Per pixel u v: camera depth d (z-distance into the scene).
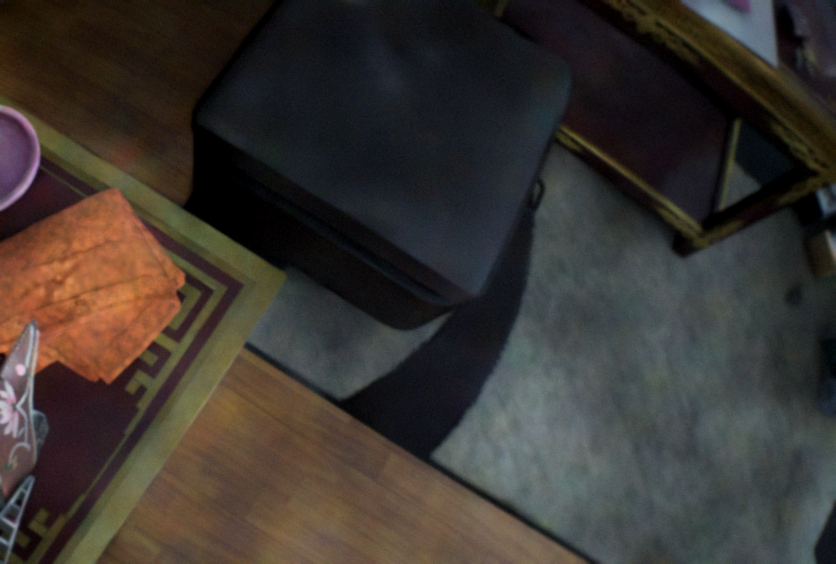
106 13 1.447
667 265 1.244
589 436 1.138
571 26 1.307
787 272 1.233
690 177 1.192
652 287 1.229
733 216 1.040
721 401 1.145
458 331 1.210
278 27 0.931
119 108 1.369
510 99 0.894
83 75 1.396
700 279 1.232
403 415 1.164
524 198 0.865
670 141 1.218
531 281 1.238
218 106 0.893
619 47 1.293
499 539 1.092
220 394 1.190
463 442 1.145
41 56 1.413
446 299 0.889
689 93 1.259
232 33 1.426
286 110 0.887
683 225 1.168
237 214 1.058
